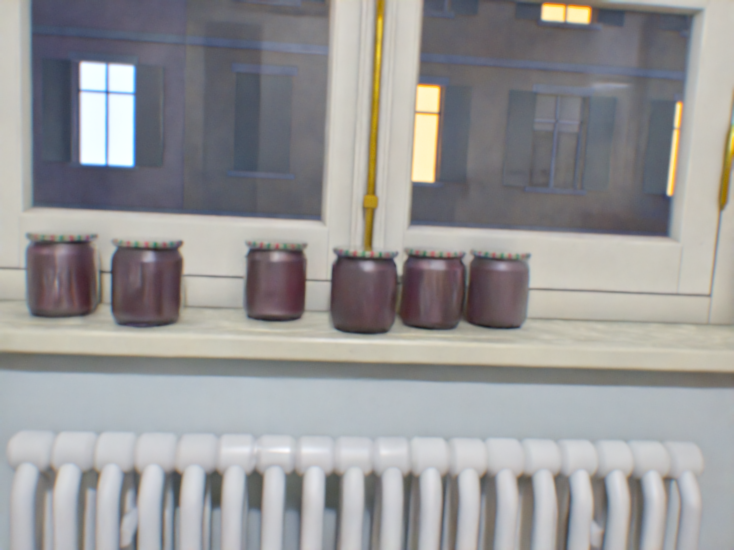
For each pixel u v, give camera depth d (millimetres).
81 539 789
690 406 900
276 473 748
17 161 915
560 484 836
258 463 752
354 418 860
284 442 760
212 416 842
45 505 780
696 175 1005
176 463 745
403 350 813
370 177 932
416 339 823
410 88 950
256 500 862
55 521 716
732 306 1037
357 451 762
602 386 885
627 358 840
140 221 940
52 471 778
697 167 1003
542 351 829
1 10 889
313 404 852
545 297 1008
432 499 752
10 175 916
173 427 840
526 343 833
